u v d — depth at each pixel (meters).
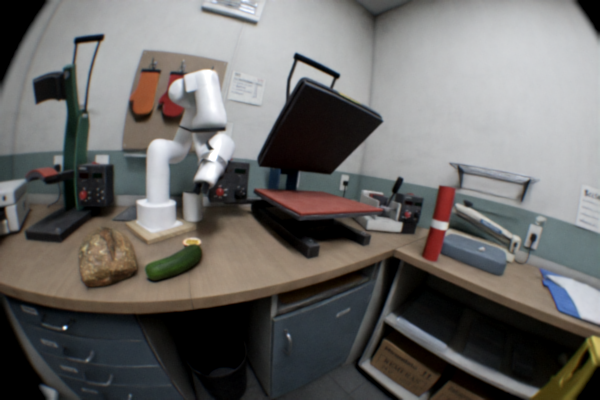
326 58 1.080
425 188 1.057
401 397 0.546
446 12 0.710
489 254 0.505
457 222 0.883
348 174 1.423
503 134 0.637
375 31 1.263
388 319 0.720
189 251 0.354
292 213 0.499
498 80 0.593
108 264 0.207
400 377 0.633
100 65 0.368
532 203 0.522
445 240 0.649
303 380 0.638
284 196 0.669
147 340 0.258
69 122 0.268
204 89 0.417
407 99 1.122
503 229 0.592
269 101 0.950
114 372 0.175
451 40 0.763
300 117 0.563
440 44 0.836
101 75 0.393
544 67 0.316
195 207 0.631
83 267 0.163
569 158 0.318
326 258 0.538
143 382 0.227
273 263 0.466
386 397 0.622
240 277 0.378
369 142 1.422
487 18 0.491
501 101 0.611
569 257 0.302
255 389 0.641
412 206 0.855
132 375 0.210
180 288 0.288
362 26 1.183
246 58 0.807
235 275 0.381
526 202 0.552
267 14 0.774
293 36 0.909
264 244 0.571
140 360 0.232
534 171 0.508
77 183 0.344
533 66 0.376
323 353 0.653
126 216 0.509
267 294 0.371
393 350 0.698
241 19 0.710
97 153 0.491
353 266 0.529
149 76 0.527
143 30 0.441
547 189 0.447
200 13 0.575
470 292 0.759
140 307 0.215
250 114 0.910
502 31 0.450
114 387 0.159
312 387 0.706
